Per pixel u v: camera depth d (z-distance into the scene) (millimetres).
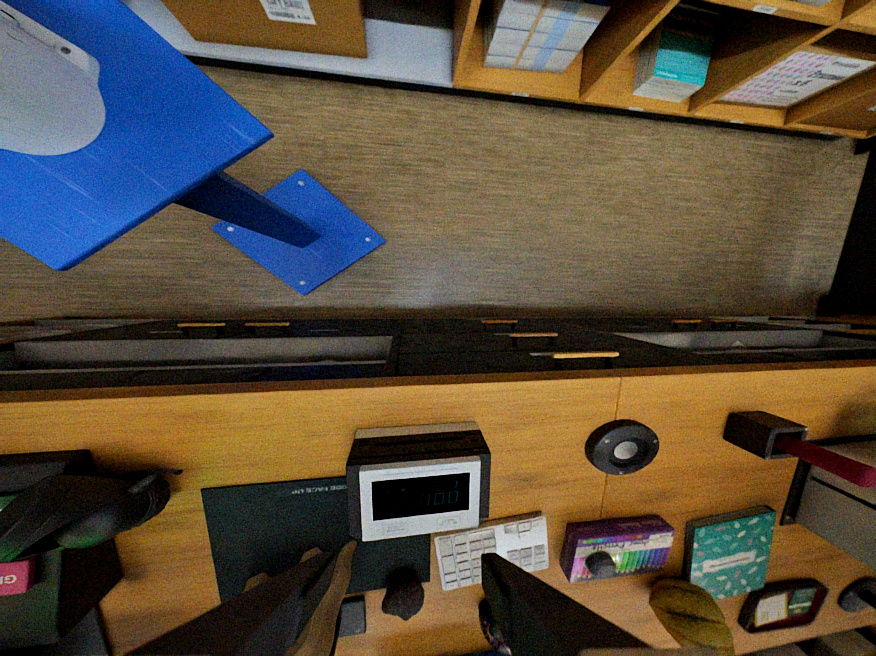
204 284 1075
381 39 910
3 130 272
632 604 450
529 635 62
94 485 245
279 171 1040
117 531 246
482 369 437
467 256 1209
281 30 807
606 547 378
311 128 1028
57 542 235
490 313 1276
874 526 379
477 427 324
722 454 415
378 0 888
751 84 1016
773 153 1335
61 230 324
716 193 1331
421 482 254
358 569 353
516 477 366
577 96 1037
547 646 54
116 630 322
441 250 1187
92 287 1022
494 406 340
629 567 392
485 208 1180
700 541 425
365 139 1062
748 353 578
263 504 316
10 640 245
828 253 1502
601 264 1312
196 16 763
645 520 406
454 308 1246
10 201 312
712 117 1136
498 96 1080
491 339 687
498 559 96
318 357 690
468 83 974
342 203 1083
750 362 506
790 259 1472
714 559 438
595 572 362
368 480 245
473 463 259
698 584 444
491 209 1185
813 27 769
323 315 1166
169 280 1055
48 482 231
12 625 245
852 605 540
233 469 306
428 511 260
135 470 290
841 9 716
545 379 348
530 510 380
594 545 373
